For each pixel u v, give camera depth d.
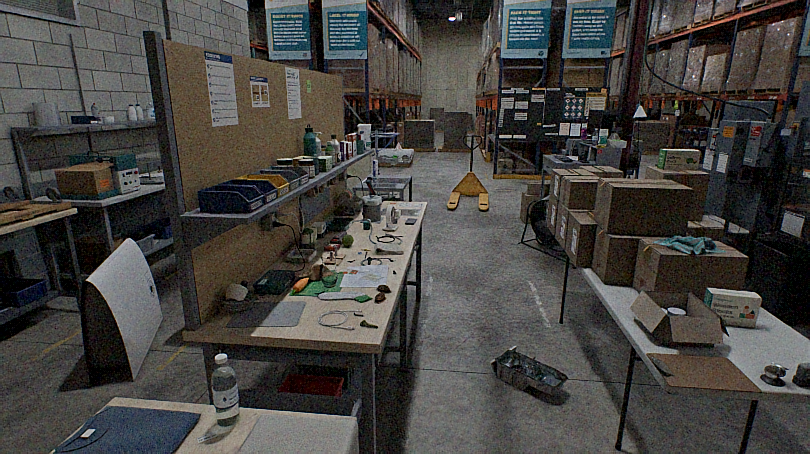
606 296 2.408
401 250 2.587
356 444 1.277
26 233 3.969
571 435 2.443
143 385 2.859
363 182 4.271
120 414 1.270
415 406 2.671
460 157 14.662
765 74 10.507
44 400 2.712
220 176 1.844
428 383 2.889
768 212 4.377
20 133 3.786
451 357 3.184
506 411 2.631
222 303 1.896
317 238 2.862
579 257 2.812
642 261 2.409
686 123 15.289
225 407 1.239
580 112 10.447
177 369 3.030
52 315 3.785
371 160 6.174
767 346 1.919
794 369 1.754
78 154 4.193
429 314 3.827
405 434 2.446
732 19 11.923
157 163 5.658
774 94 10.225
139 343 3.094
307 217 2.888
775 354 1.858
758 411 2.638
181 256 1.625
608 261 2.525
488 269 4.861
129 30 5.105
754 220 4.450
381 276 2.242
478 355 3.211
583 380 2.932
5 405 2.667
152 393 2.781
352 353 1.708
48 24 4.111
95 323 2.778
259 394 1.668
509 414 2.605
